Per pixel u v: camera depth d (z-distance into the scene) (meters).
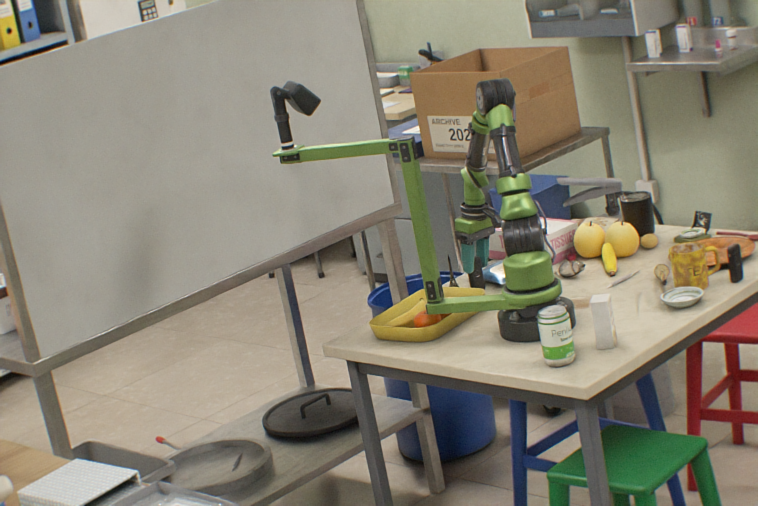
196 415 5.599
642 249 3.959
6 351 3.740
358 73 4.245
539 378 3.269
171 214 3.855
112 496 2.874
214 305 6.833
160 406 5.756
